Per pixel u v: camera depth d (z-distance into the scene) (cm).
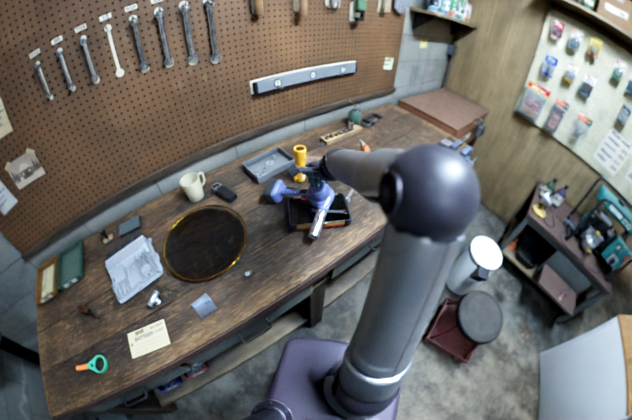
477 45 148.9
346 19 95.8
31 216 49.0
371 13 100.9
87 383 37.2
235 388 110.6
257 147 116.0
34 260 55.7
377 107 156.2
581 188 122.1
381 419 36.0
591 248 95.6
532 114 132.8
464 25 140.6
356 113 128.6
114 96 56.9
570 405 57.9
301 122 124.4
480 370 113.7
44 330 42.6
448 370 117.4
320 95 118.6
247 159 111.0
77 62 40.7
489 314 102.7
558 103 110.9
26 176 42.5
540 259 151.4
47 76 34.9
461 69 173.5
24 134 36.6
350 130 127.1
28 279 54.6
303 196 84.0
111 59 48.9
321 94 118.6
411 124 141.6
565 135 119.7
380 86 143.5
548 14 84.1
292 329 123.5
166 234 79.5
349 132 125.4
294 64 97.3
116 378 41.8
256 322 72.5
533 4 90.3
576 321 120.7
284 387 41.1
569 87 100.8
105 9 37.2
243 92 91.0
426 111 150.2
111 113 59.3
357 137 126.6
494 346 123.7
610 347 51.2
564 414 57.9
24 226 47.2
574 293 105.0
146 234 78.7
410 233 19.8
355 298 155.8
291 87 104.6
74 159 56.3
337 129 131.9
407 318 22.2
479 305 107.1
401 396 109.1
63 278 58.8
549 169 144.2
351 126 125.0
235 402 104.5
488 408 93.8
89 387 36.6
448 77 188.3
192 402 99.9
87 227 73.3
